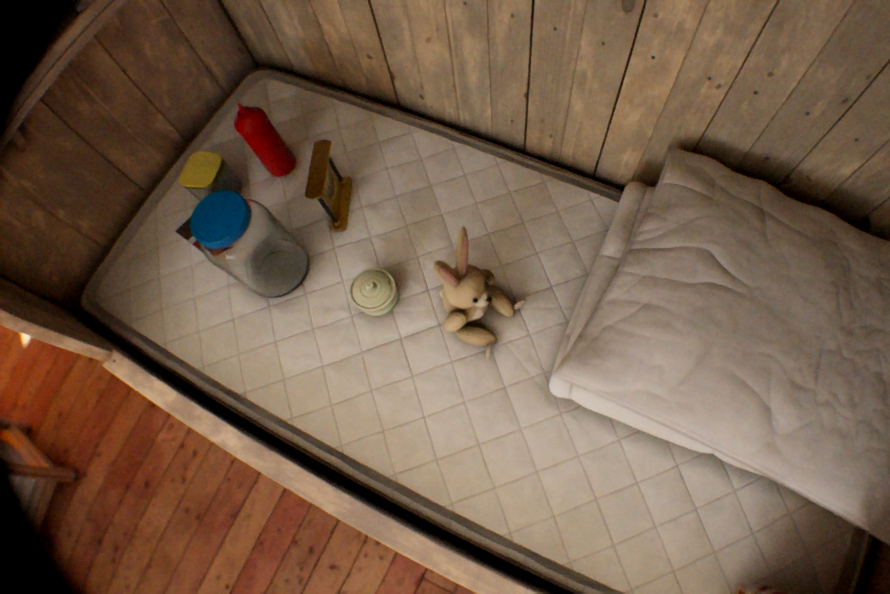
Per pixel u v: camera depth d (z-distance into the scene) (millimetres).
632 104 914
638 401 726
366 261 1078
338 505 826
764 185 828
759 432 668
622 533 860
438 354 994
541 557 850
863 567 814
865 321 698
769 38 659
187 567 1494
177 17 1055
